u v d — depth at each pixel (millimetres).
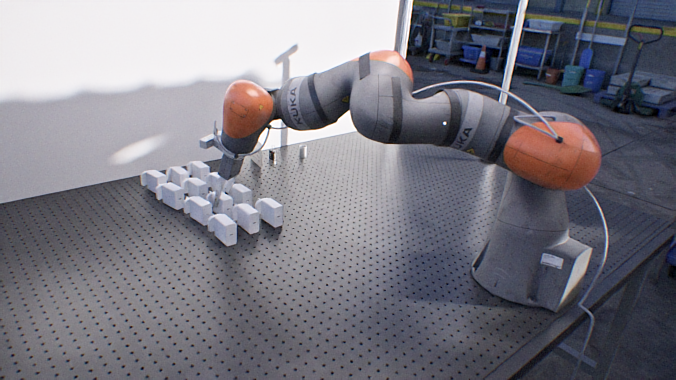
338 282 1210
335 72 1144
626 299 1787
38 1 1351
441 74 8916
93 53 1488
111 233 1349
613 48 8399
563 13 10497
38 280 1136
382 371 949
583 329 2502
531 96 7686
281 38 1913
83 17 1437
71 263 1206
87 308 1058
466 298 1186
